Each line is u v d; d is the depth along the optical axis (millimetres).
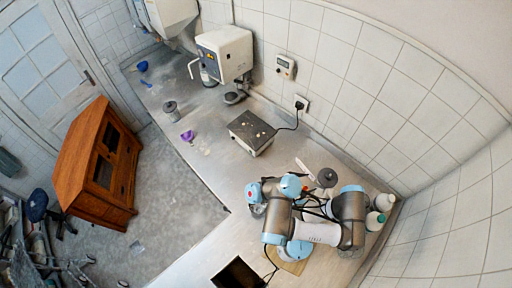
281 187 447
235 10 854
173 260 1418
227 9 889
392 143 652
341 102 754
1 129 814
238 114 1185
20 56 760
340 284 609
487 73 236
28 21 680
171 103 1110
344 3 479
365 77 593
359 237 376
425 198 553
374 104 628
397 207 731
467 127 353
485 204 222
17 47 704
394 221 678
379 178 815
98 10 1130
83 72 1360
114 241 1479
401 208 711
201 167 978
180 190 1827
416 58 404
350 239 380
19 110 942
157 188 1840
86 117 1404
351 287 560
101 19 1204
